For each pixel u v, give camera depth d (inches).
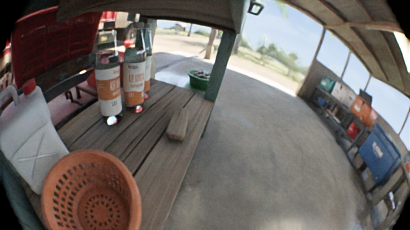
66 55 12.48
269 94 84.77
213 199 21.31
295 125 56.63
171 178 12.28
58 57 10.78
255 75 127.65
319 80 106.15
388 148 17.56
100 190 8.35
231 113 48.23
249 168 29.31
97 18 14.22
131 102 17.04
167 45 159.21
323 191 26.01
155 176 11.91
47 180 3.68
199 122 21.05
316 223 17.51
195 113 22.80
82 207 6.15
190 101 25.72
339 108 112.00
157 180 11.63
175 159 14.32
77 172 6.89
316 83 108.98
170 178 12.25
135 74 14.96
